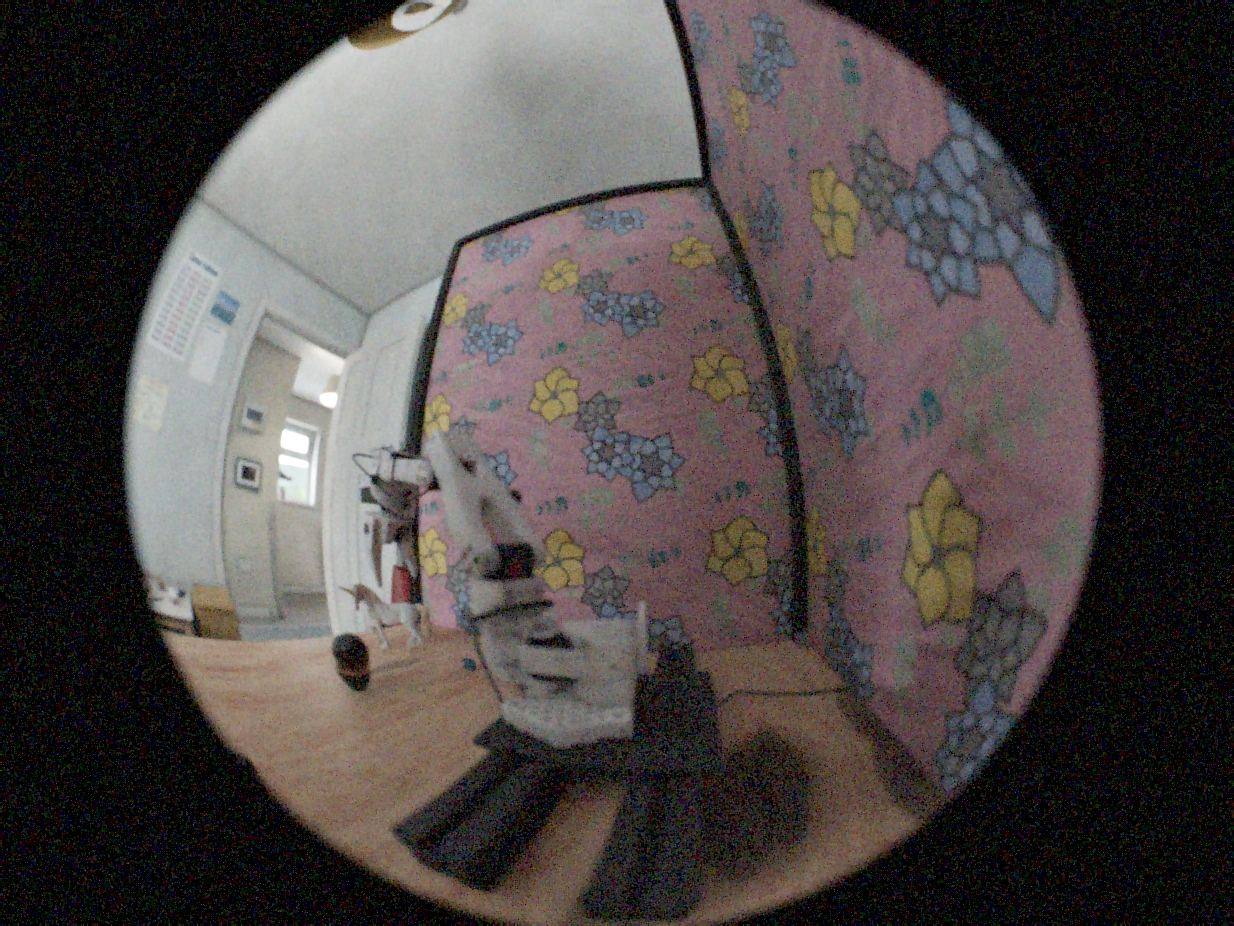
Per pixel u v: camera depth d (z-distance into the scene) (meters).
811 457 0.368
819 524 0.345
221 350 0.667
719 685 0.289
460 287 0.680
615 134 0.917
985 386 0.075
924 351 0.124
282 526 2.327
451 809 0.065
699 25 0.130
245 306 0.781
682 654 0.316
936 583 0.113
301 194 0.657
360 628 1.181
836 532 0.291
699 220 0.567
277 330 1.548
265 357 1.609
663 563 0.451
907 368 0.147
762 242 0.391
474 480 0.265
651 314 0.539
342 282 1.424
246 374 1.405
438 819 0.053
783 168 0.224
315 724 0.104
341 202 0.868
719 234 0.549
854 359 0.222
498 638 0.214
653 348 0.524
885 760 0.074
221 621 0.373
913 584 0.139
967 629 0.071
